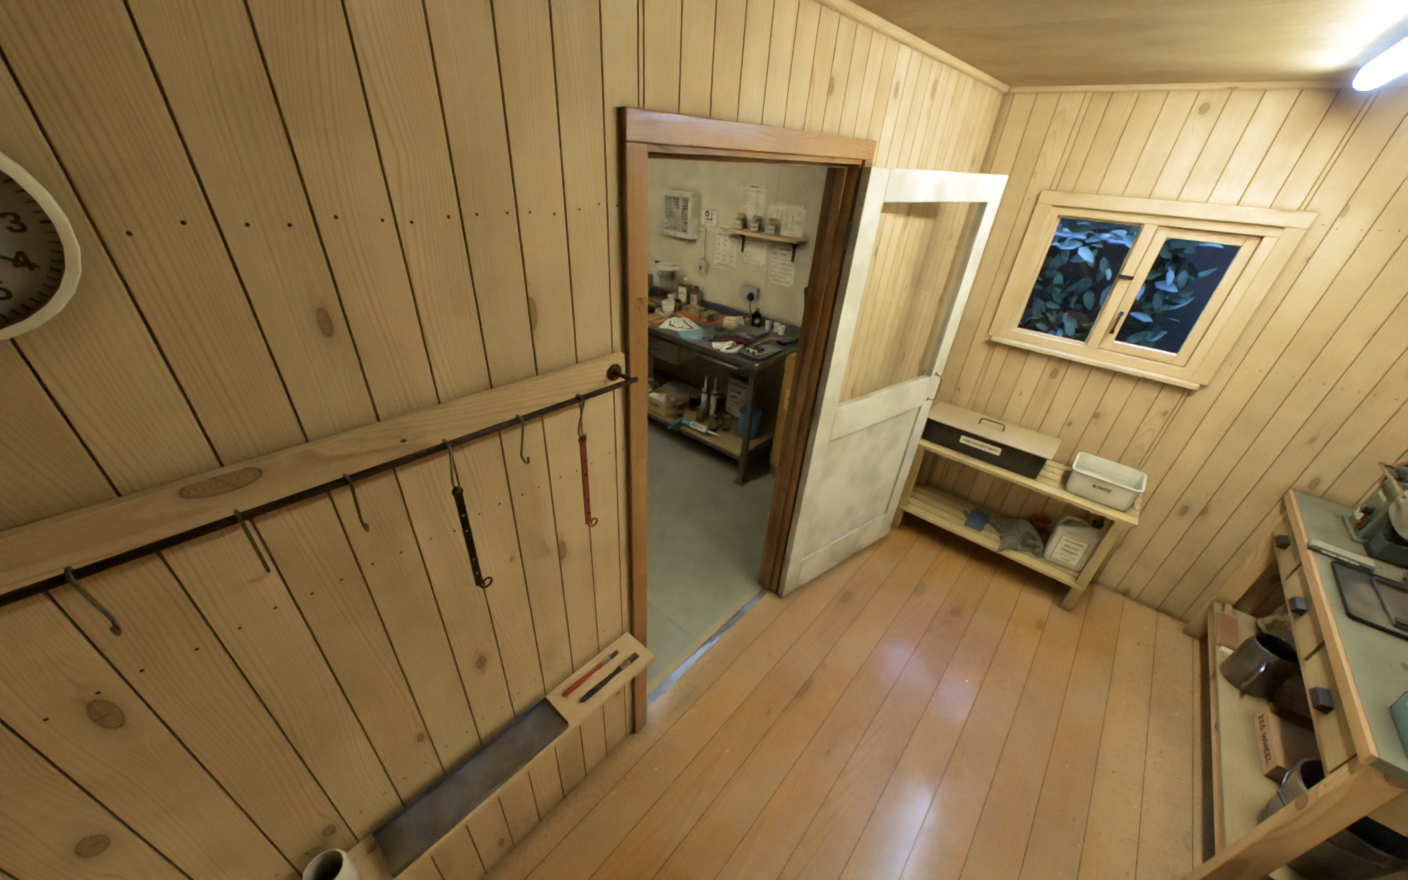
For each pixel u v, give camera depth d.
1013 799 1.795
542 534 1.144
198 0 0.495
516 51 0.724
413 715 1.062
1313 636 1.561
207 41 0.509
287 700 0.841
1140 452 2.433
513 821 1.525
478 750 1.243
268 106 0.559
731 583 2.621
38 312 0.471
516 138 0.770
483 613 1.100
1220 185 1.960
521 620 1.202
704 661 2.210
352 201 0.648
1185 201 2.037
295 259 0.628
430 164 0.698
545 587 1.222
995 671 2.251
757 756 1.873
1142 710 2.126
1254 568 2.235
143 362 0.563
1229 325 2.071
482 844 1.446
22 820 0.638
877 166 1.659
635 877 1.542
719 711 2.016
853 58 1.334
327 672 0.876
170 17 0.487
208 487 0.633
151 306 0.551
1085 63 1.692
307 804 0.949
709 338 3.281
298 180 0.601
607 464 1.219
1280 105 1.799
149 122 0.502
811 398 1.993
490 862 1.516
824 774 1.832
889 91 1.534
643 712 1.892
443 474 0.897
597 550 1.320
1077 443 2.597
